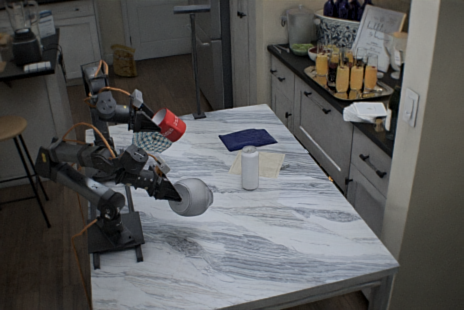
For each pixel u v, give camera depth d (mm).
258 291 1475
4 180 3119
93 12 4810
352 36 2767
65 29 4822
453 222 1855
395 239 1865
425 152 1644
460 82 1544
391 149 1854
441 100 1557
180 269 1572
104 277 1550
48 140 3404
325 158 2519
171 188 1588
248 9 3366
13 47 2871
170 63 5644
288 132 2365
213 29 3879
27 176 3156
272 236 1698
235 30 3772
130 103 1648
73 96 4916
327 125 2446
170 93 4860
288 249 1635
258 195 1917
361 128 2045
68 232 3000
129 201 1881
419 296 2022
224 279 1526
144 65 5627
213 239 1697
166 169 1557
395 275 1909
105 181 2049
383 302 1627
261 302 1456
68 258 2789
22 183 3494
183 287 1502
